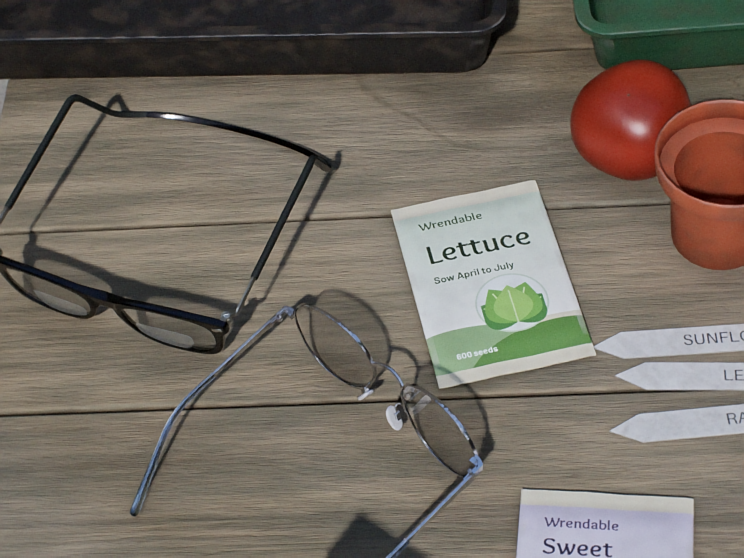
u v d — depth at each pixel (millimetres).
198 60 969
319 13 1009
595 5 988
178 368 863
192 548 799
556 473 807
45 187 947
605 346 847
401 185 925
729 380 829
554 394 838
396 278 886
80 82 995
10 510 820
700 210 820
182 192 936
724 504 789
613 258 882
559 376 840
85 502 819
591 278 876
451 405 835
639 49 935
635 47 934
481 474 810
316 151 946
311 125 958
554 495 796
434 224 899
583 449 814
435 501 803
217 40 940
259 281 893
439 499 804
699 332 848
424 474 813
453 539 790
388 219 911
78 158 958
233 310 883
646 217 897
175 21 1015
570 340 847
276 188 932
